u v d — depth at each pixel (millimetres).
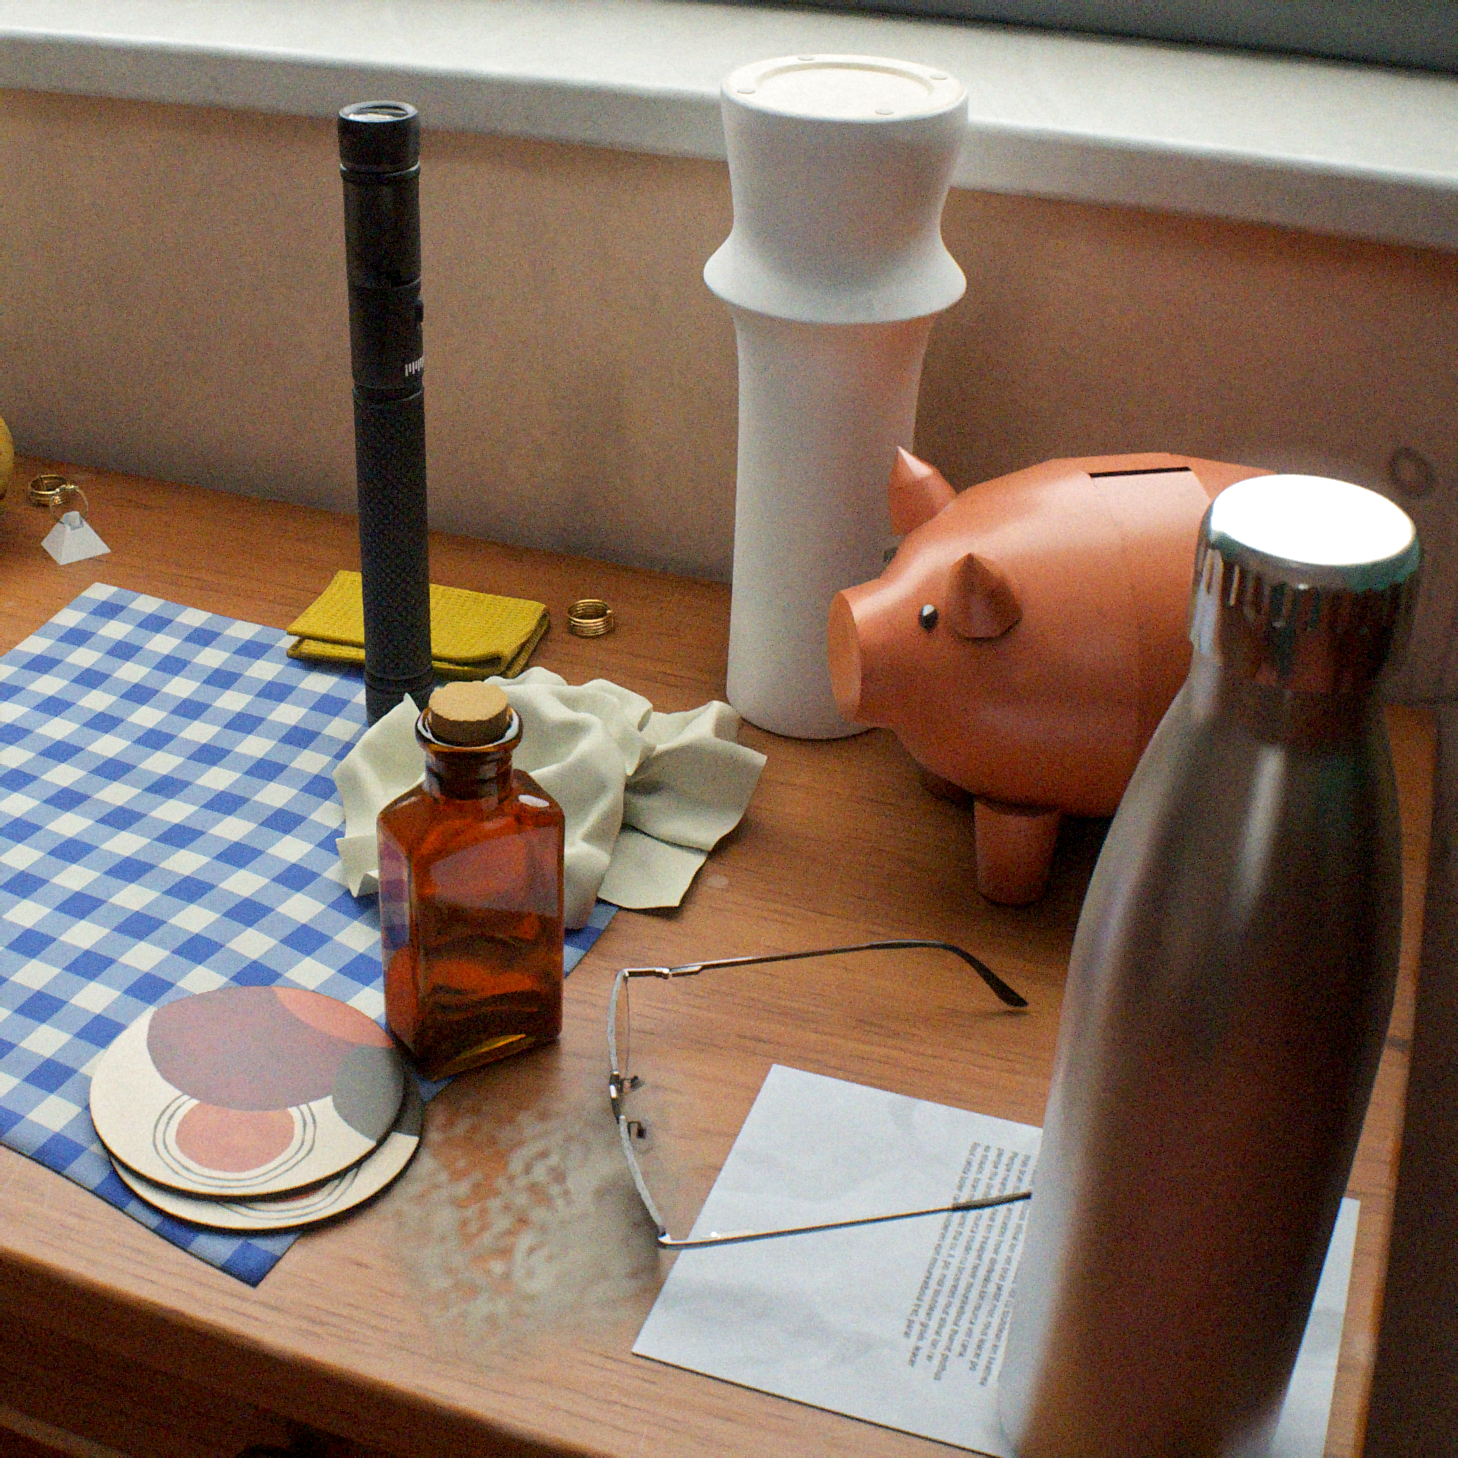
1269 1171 444
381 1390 555
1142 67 872
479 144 929
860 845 767
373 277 757
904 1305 571
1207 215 784
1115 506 695
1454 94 835
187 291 1025
